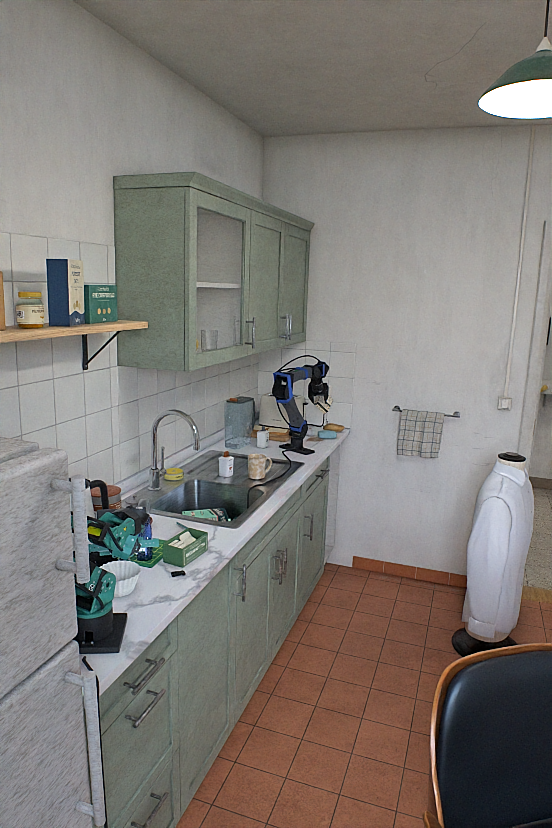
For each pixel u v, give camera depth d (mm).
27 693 909
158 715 1506
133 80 2040
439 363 3187
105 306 1826
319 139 3171
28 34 1551
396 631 2923
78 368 1922
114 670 1205
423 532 3405
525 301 2976
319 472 2964
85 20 1762
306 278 3293
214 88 2473
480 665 1254
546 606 3187
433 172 3006
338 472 3484
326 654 2719
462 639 2826
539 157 2822
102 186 1945
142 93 2102
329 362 3398
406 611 3113
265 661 2379
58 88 1690
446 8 1679
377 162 3091
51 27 1629
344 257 3252
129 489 2269
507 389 3081
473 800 1234
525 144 2832
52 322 1602
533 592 3333
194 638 1681
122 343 2111
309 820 1830
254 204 2424
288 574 2596
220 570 1801
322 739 2186
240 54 2094
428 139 2982
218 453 2819
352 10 1722
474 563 2492
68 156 1769
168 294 2008
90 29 1789
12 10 1487
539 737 1274
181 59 2154
